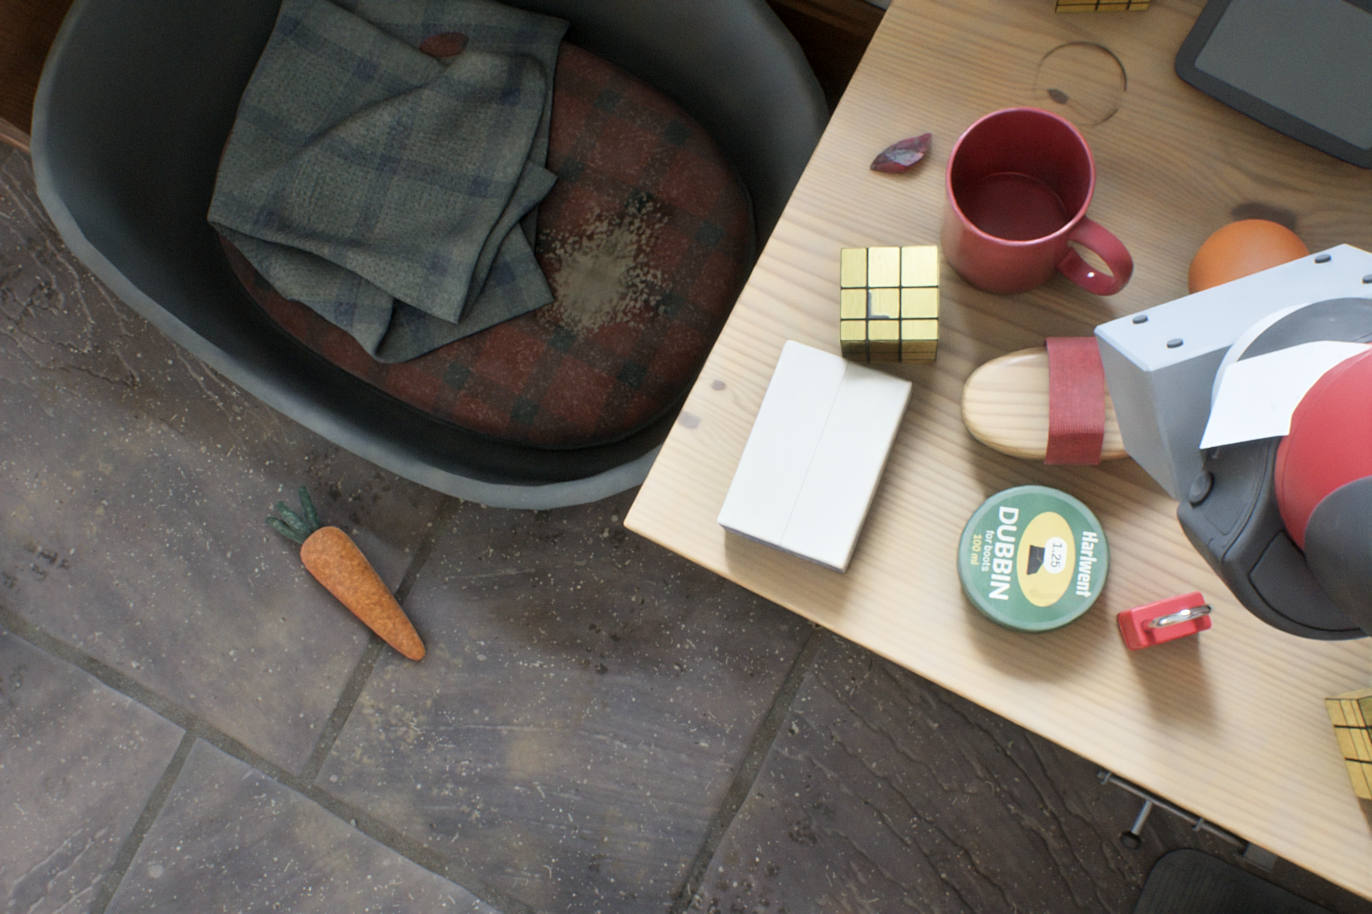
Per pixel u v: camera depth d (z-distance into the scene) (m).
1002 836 1.410
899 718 1.443
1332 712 0.784
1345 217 0.833
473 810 1.494
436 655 1.526
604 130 1.501
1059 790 1.410
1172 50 0.864
